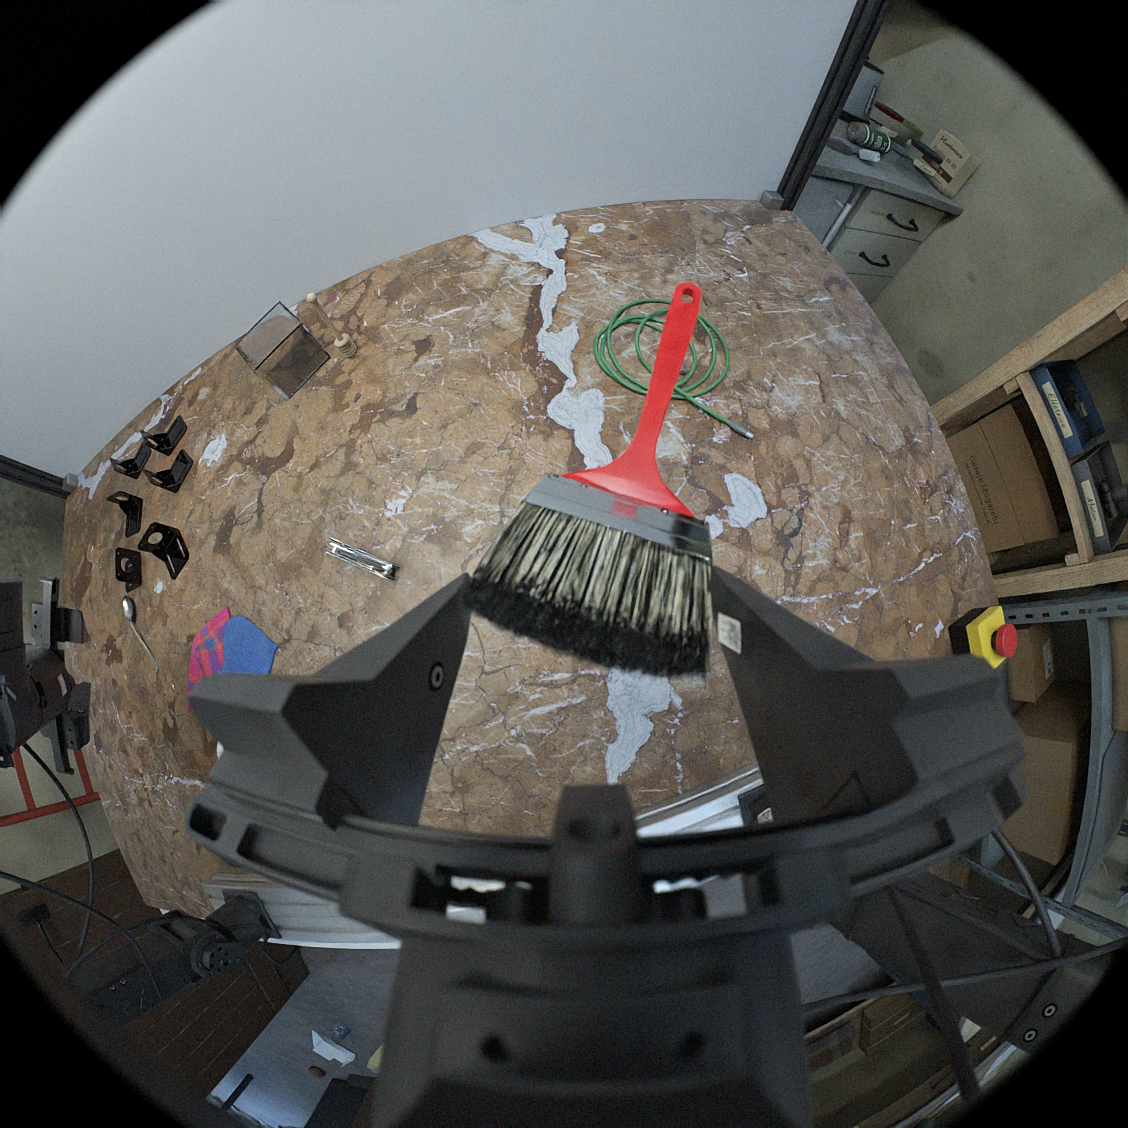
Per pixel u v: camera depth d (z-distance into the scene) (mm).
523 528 132
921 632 378
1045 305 378
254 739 56
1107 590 334
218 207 230
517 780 363
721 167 397
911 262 724
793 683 78
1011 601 692
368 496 399
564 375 415
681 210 458
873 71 274
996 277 479
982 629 324
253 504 399
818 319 431
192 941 175
